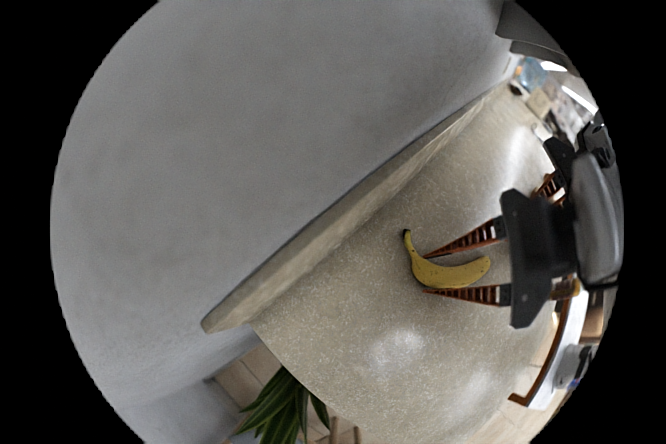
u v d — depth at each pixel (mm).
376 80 78
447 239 259
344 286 242
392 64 72
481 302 135
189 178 51
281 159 83
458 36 65
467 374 177
